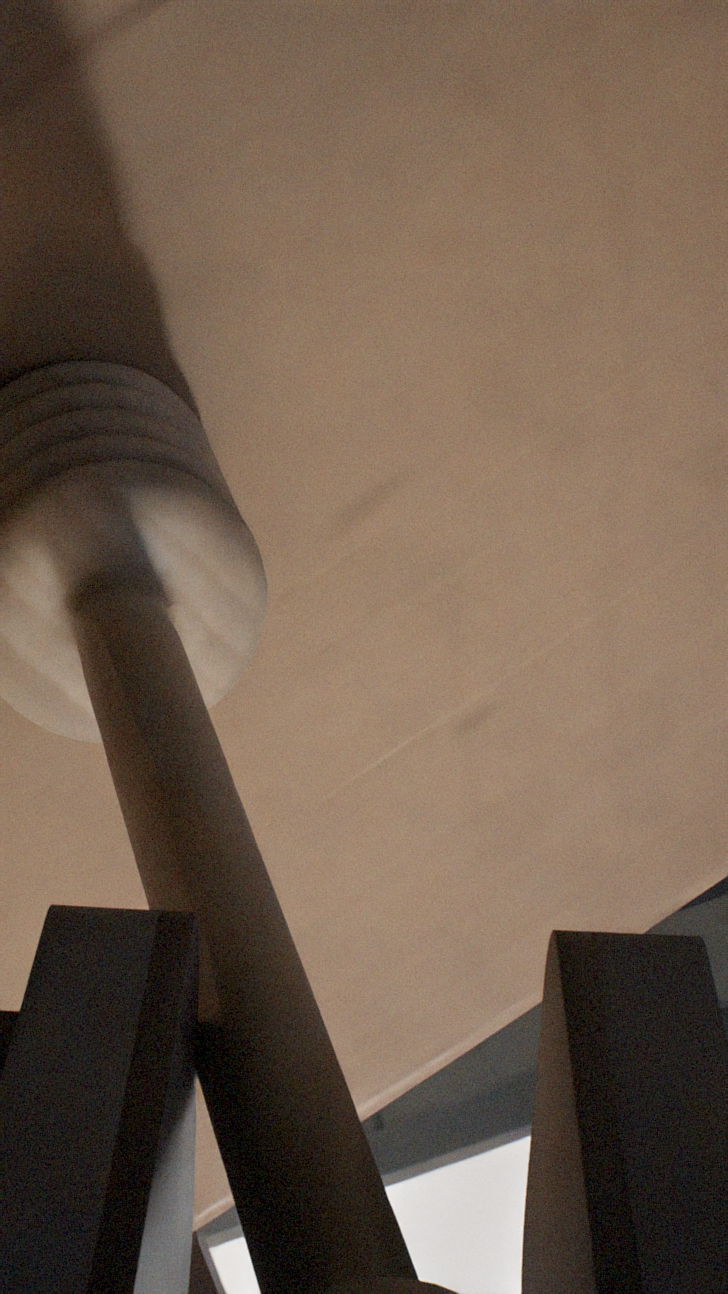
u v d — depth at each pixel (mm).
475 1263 447
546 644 199
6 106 177
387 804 202
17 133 178
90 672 154
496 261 186
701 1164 92
